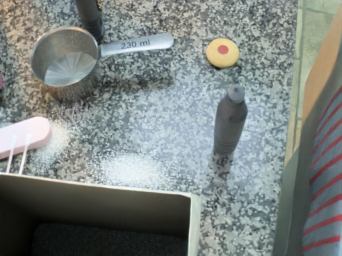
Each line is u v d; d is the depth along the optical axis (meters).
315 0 1.731
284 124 0.522
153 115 0.529
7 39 0.580
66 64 0.558
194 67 0.556
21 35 0.582
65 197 0.349
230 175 0.496
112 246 0.448
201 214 0.477
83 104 0.536
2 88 0.547
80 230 0.454
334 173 0.552
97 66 0.517
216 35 0.577
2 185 0.338
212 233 0.468
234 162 0.503
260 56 0.562
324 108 0.701
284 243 0.818
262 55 0.563
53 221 0.453
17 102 0.538
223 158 0.505
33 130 0.505
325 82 0.724
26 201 0.380
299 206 0.755
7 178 0.316
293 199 0.831
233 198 0.485
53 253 0.439
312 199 0.640
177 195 0.303
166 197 0.312
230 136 0.441
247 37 0.575
